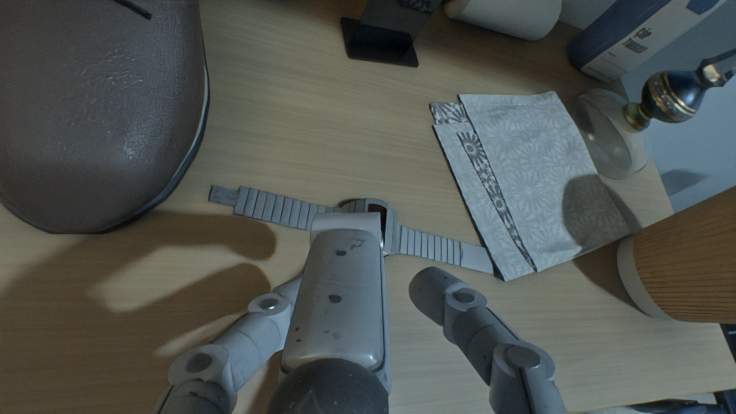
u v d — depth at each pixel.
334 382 0.052
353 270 0.076
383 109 0.276
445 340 0.226
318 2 0.291
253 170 0.218
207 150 0.211
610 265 0.313
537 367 0.109
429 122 0.291
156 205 0.187
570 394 0.248
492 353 0.119
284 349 0.062
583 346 0.268
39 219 0.157
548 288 0.276
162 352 0.168
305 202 0.221
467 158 0.289
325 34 0.281
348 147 0.251
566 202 0.312
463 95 0.316
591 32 0.384
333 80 0.267
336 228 0.095
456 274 0.248
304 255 0.211
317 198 0.227
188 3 0.182
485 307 0.139
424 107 0.295
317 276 0.075
